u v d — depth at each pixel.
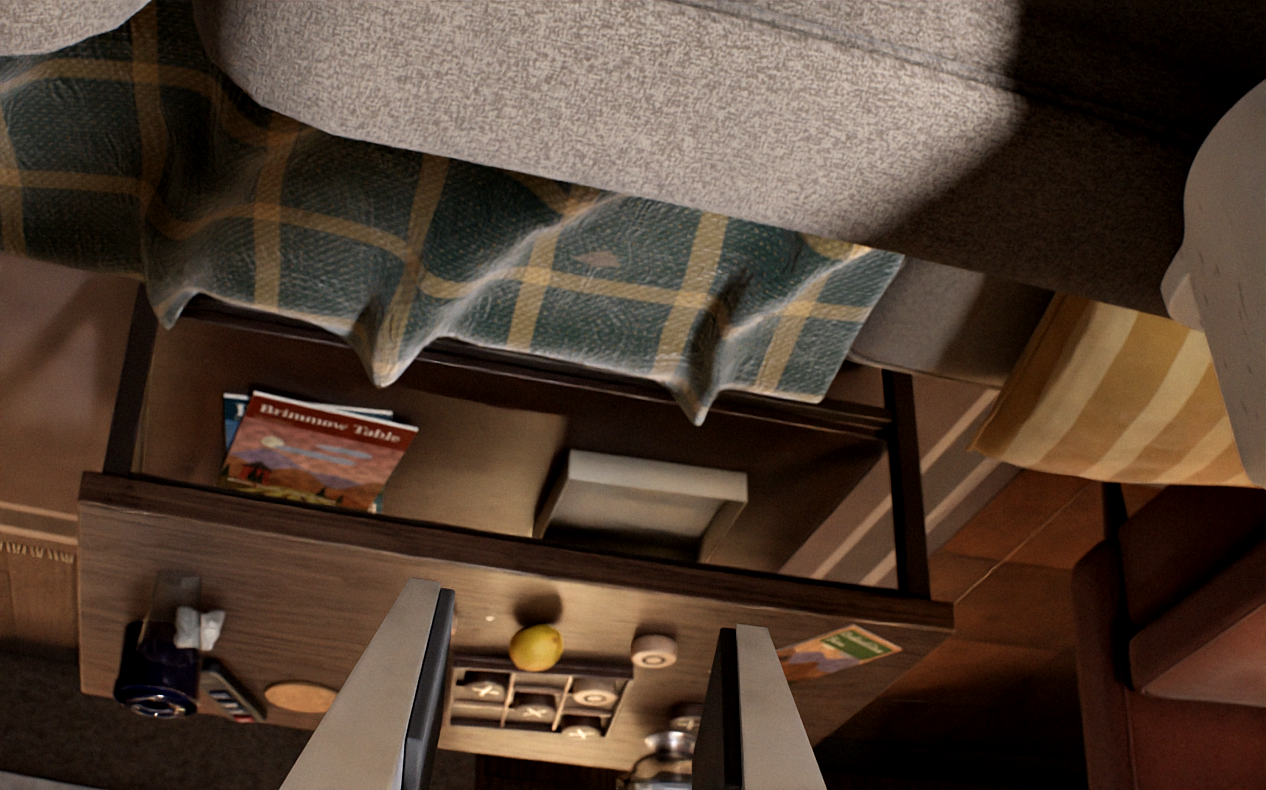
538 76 0.481
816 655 1.895
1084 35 0.514
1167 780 2.039
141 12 0.975
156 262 1.145
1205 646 1.930
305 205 1.137
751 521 2.204
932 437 2.283
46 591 2.822
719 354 1.246
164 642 1.836
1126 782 2.047
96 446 2.340
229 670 1.982
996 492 2.423
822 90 0.489
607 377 1.925
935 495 2.431
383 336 1.225
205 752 3.125
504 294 1.228
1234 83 0.533
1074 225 0.535
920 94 0.494
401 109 0.488
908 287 1.264
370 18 0.461
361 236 1.168
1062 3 0.506
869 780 3.277
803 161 0.510
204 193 1.076
